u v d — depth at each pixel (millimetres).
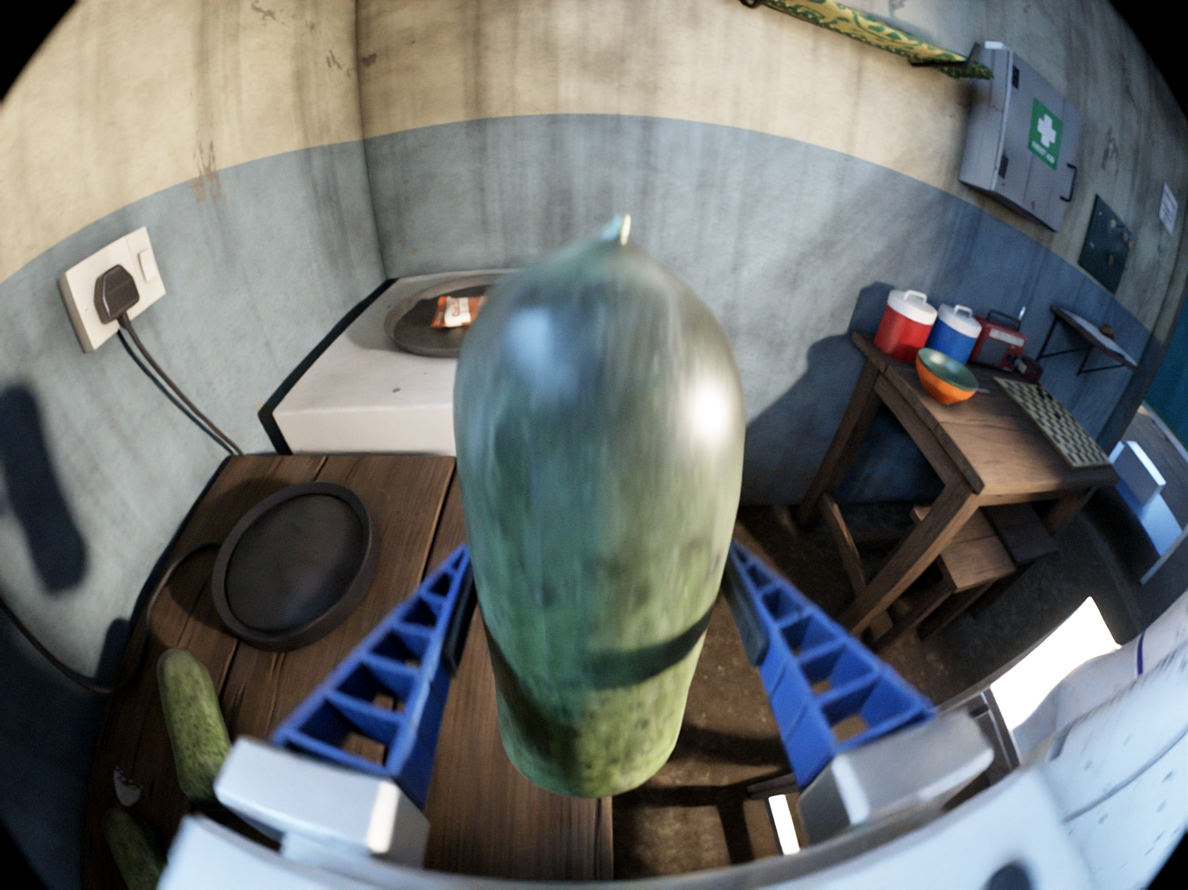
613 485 50
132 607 255
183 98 200
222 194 344
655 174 767
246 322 461
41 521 144
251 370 486
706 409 51
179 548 321
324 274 648
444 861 173
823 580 1263
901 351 863
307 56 383
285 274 533
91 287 171
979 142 534
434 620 78
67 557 174
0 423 91
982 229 736
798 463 1364
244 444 481
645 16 514
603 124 691
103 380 225
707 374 51
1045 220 552
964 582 739
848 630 1059
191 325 352
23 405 119
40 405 142
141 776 141
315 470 420
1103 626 252
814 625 70
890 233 805
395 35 501
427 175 745
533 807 207
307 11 315
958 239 776
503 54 570
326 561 316
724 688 1019
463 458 61
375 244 828
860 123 626
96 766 118
